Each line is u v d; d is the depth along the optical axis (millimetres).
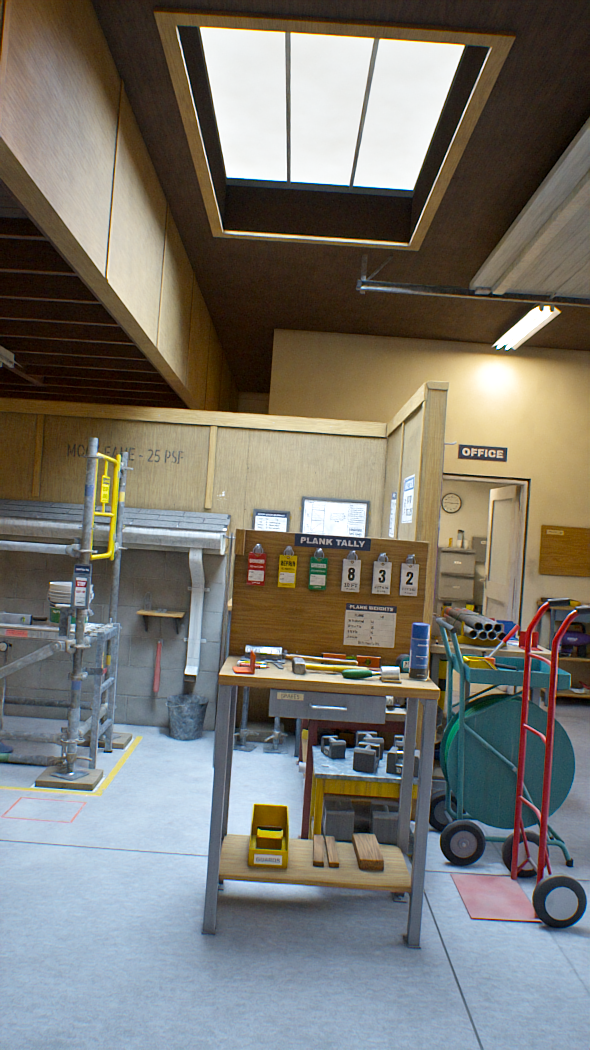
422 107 3850
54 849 3116
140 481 5225
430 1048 2039
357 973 2377
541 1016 2210
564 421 7055
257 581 2900
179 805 3711
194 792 3907
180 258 5010
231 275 5641
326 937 2582
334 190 4786
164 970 2321
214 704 5108
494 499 7826
